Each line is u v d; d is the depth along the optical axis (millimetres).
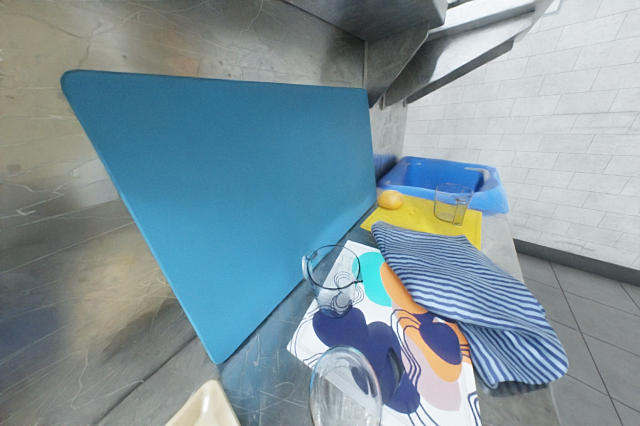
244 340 231
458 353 197
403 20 336
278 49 253
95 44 134
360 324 233
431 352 200
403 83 534
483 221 405
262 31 230
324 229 342
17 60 113
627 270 1106
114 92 133
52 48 121
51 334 146
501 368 173
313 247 320
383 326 228
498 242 344
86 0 128
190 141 171
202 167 180
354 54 401
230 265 207
